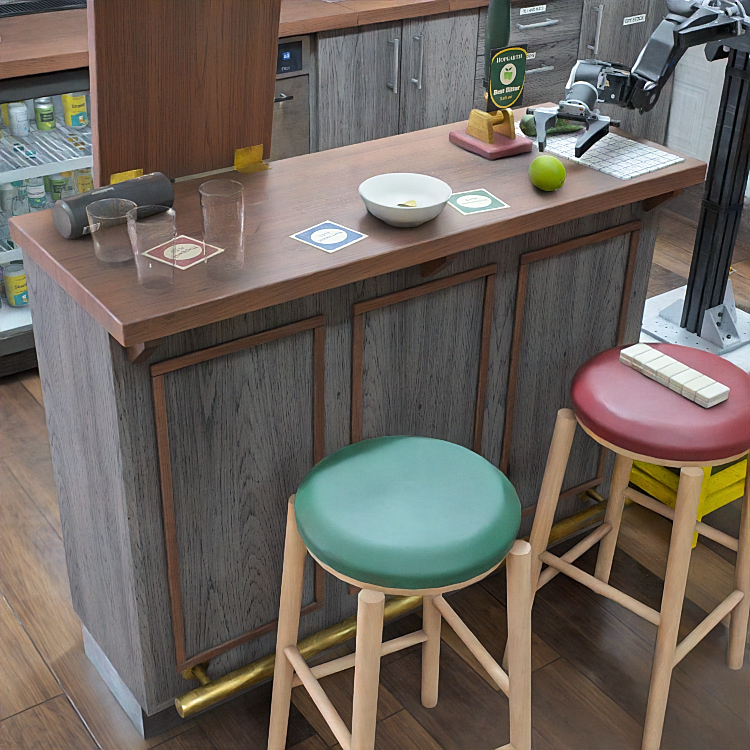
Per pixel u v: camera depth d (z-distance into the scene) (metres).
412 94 3.665
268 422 2.017
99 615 2.245
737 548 2.286
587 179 2.183
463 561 1.669
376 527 1.700
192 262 1.829
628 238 2.372
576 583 2.645
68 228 1.870
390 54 3.550
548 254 2.238
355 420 2.127
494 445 2.411
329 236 1.928
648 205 2.342
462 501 1.757
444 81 3.718
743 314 2.768
